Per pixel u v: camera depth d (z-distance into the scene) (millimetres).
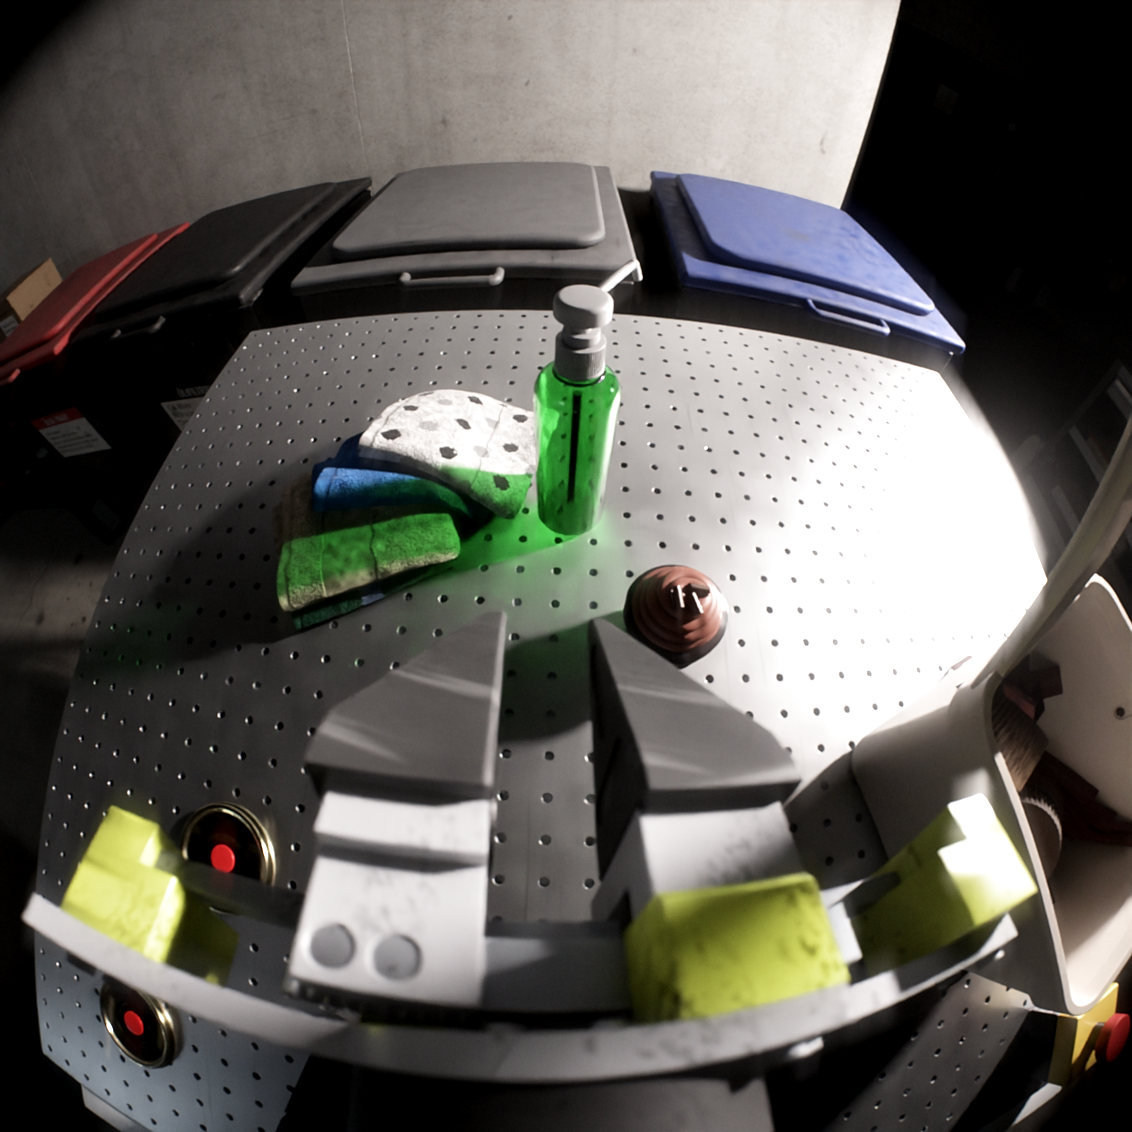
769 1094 154
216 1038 152
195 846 218
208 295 600
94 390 771
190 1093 119
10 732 943
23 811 815
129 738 251
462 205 678
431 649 91
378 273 596
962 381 2103
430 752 61
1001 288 2815
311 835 237
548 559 340
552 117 866
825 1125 132
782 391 451
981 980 170
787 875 52
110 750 243
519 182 754
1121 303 1960
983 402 2022
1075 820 165
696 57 693
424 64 717
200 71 573
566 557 341
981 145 1679
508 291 652
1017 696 150
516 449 360
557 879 235
